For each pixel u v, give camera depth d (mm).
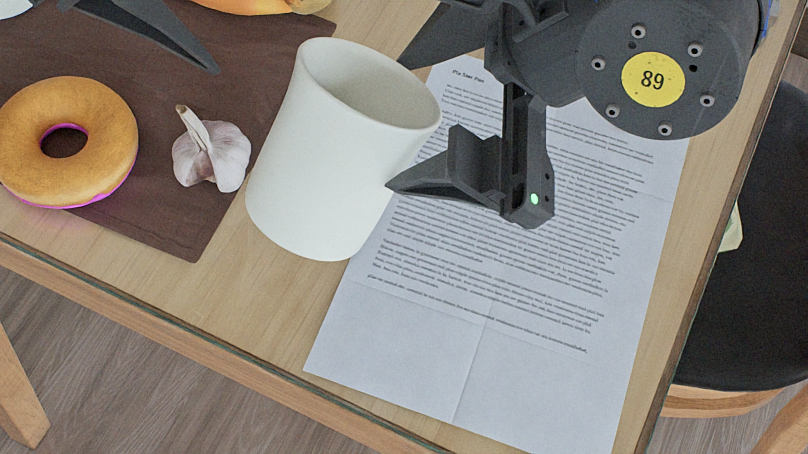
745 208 1113
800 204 1123
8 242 729
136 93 799
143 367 1467
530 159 471
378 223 756
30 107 745
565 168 791
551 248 755
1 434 1406
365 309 721
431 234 754
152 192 756
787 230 1104
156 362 1472
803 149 1162
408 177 522
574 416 691
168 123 788
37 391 1439
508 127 489
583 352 715
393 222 757
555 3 459
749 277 1071
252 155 778
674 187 789
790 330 1048
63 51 815
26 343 1474
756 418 1488
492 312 726
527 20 459
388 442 697
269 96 806
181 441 1417
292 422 1441
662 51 378
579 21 453
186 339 717
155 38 542
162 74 810
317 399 693
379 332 713
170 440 1417
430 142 795
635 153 803
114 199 751
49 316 1496
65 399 1436
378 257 742
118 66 811
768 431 1197
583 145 803
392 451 759
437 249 748
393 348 707
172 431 1423
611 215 773
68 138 775
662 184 790
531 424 687
